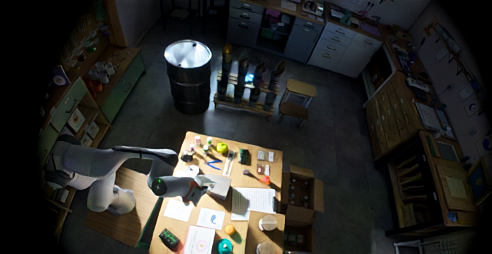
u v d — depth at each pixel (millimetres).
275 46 3450
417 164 2220
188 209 1222
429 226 1773
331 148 2762
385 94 2763
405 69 2622
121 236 1145
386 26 3319
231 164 1433
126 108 2324
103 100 1866
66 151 609
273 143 2577
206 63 1967
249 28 3057
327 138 2833
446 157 1969
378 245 2232
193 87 2114
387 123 2626
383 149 2613
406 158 2657
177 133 2329
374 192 2578
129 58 2202
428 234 2227
